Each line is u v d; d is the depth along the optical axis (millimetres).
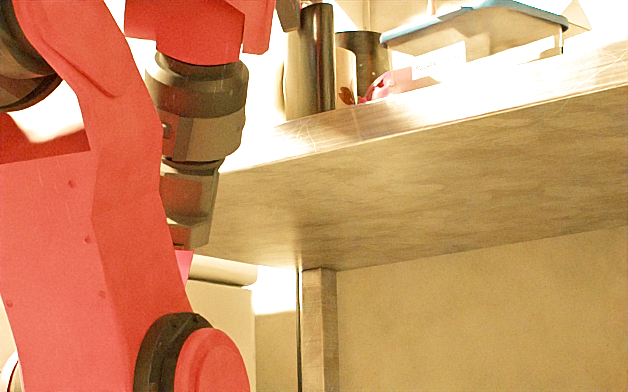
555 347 1999
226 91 1320
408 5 2228
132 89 1251
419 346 2131
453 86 1457
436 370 2108
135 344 1262
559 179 1689
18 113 1292
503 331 2051
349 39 1940
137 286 1274
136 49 2569
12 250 1261
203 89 1312
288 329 2281
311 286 2180
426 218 1873
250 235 1946
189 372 1257
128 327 1255
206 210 1372
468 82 1447
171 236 1363
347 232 1944
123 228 1265
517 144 1536
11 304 1276
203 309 2113
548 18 1538
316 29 1617
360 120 1521
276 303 2302
